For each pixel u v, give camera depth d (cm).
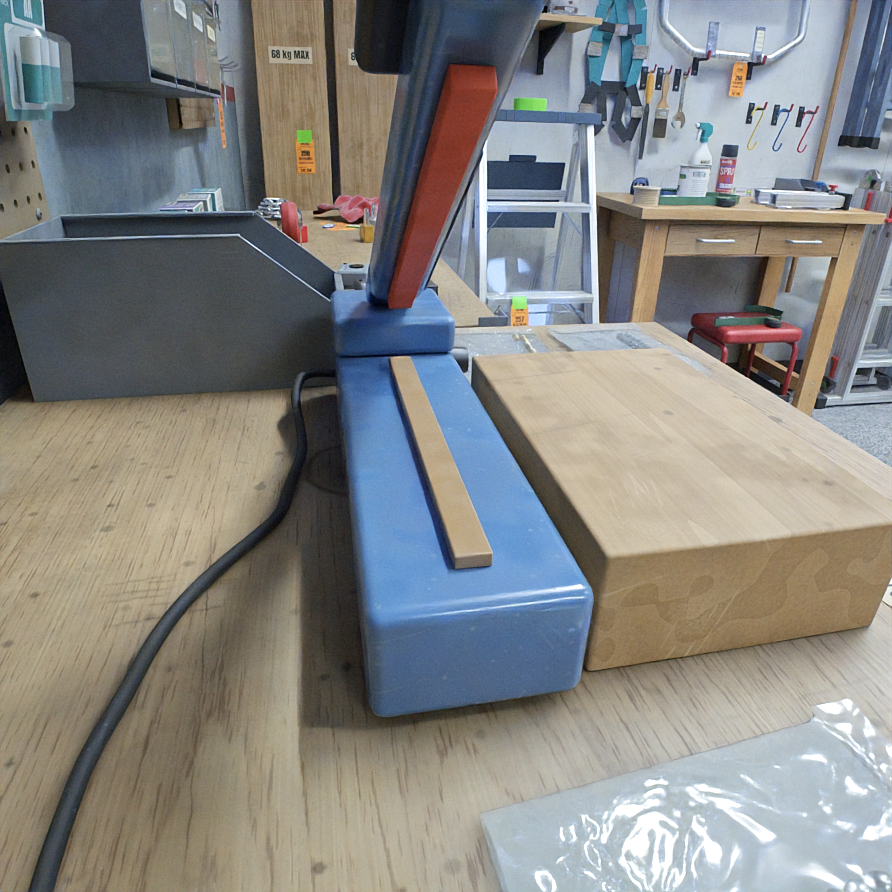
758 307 271.9
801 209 227.5
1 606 27.9
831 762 21.9
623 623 24.6
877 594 27.2
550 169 223.4
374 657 21.0
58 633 26.6
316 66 207.8
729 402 35.9
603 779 21.3
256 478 38.6
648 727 23.3
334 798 20.5
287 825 19.6
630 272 273.3
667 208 211.7
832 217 225.0
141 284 45.6
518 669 22.5
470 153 21.2
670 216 213.1
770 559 24.7
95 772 20.9
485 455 30.1
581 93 236.4
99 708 23.3
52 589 29.1
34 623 27.0
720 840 19.4
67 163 64.2
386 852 19.0
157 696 23.9
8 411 46.3
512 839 19.4
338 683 24.8
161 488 37.3
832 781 21.3
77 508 35.1
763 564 24.7
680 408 35.0
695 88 243.4
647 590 24.1
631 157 251.0
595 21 202.8
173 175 114.2
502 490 27.3
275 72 206.0
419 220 26.2
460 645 21.3
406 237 28.5
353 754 22.0
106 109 77.5
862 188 261.1
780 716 23.8
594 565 24.1
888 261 253.5
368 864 18.6
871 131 245.5
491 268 260.5
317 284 61.5
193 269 45.9
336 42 206.4
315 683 24.8
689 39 234.7
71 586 29.3
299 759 21.7
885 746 22.5
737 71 238.9
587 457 29.6
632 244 237.7
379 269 34.4
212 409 47.5
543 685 23.1
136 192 89.6
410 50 18.5
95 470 38.9
